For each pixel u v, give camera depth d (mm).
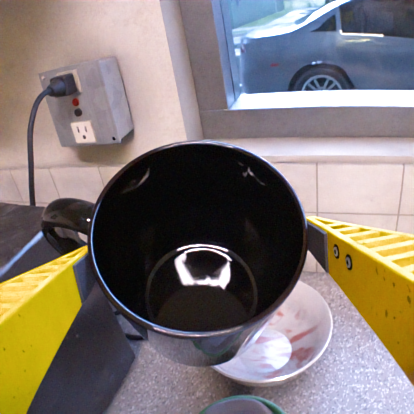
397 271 67
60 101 443
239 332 108
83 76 413
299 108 466
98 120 441
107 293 112
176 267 211
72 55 459
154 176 156
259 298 199
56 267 107
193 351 129
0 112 558
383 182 412
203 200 183
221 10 462
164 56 423
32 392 69
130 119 471
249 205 171
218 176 164
